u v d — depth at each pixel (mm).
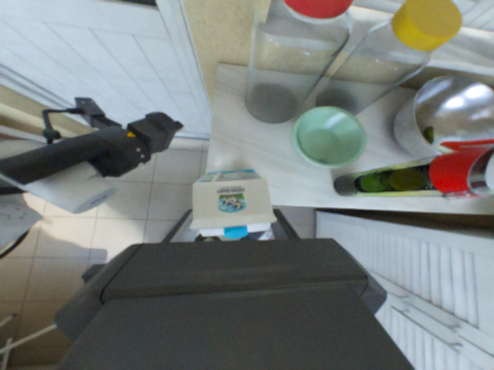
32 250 1052
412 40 227
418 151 374
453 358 435
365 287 57
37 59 575
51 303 1033
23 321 1007
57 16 418
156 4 389
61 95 788
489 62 370
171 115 932
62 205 204
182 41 468
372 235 721
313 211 1289
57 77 662
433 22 220
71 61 576
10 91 702
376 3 341
